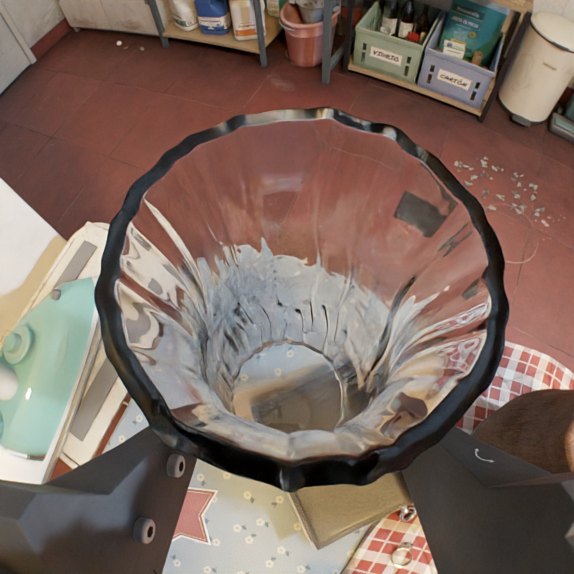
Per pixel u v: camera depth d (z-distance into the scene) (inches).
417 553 11.87
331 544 12.26
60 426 13.79
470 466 2.84
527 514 2.02
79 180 61.79
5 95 74.95
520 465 2.73
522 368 14.02
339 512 11.84
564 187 56.36
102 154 63.59
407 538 12.11
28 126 69.06
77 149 64.72
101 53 76.38
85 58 76.36
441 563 3.12
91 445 14.28
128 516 2.82
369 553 11.95
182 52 73.23
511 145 59.86
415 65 59.23
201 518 12.76
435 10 60.46
